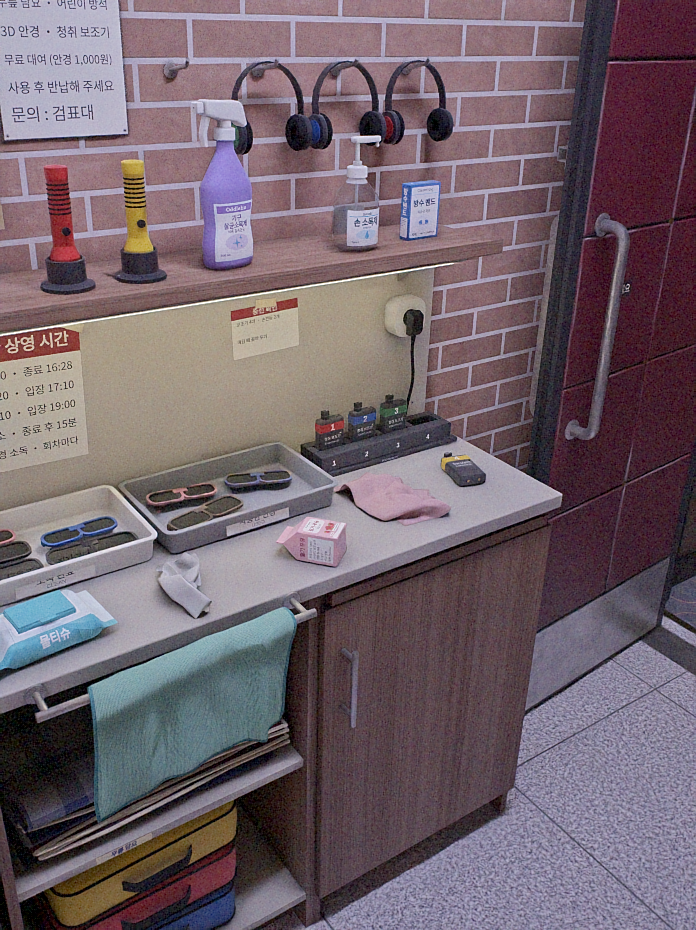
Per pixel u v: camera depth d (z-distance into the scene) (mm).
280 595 1505
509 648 1972
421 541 1669
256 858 1994
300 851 1890
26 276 1482
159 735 1373
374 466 1935
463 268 2075
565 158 1943
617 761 2432
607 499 2422
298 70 1660
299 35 1636
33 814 1451
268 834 2018
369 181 1839
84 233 1549
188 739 1405
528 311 2252
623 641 2807
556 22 1959
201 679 1386
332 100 1723
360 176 1647
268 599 1494
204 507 1701
